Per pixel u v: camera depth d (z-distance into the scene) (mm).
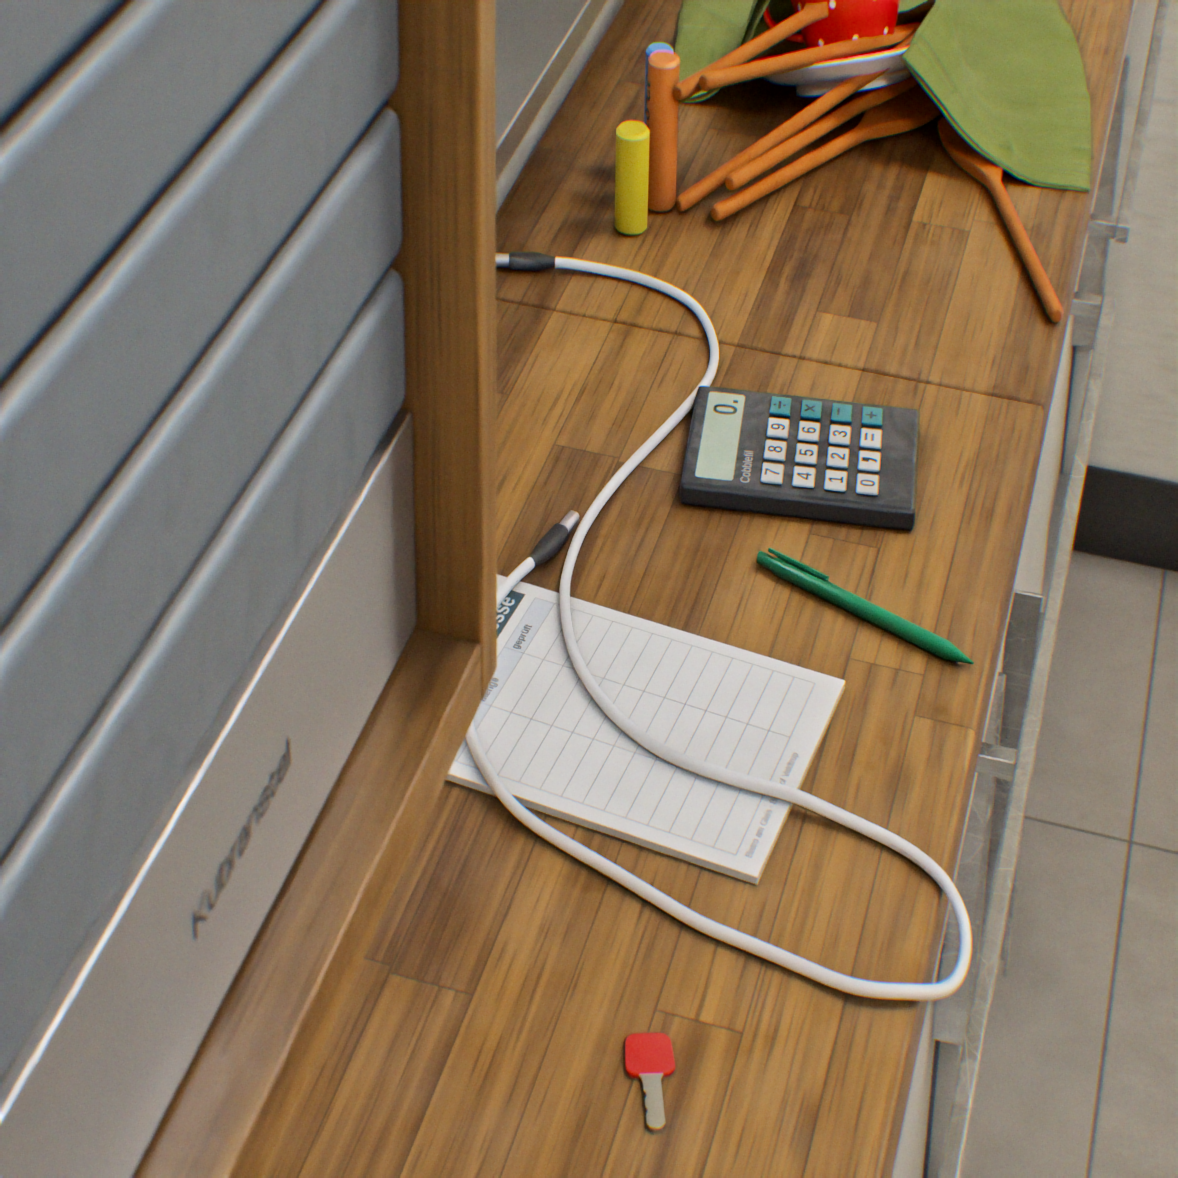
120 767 617
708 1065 1078
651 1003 1107
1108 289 3051
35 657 562
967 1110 1184
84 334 567
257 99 656
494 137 782
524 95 1691
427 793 801
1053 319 1575
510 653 1295
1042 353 1551
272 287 681
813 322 1575
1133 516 3157
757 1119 1055
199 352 635
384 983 1113
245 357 664
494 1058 1079
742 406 1470
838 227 1673
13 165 523
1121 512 3160
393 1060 1077
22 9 518
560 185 1712
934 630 1326
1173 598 3126
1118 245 3024
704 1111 1058
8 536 541
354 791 781
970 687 1288
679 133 1778
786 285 1611
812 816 1207
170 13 590
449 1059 1078
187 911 671
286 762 734
